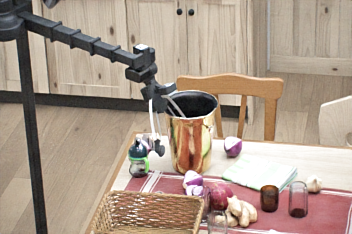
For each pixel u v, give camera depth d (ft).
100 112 19.348
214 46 18.244
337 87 19.836
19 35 12.436
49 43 18.878
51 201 16.795
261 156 12.701
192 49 18.328
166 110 12.386
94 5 18.406
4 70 19.310
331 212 11.591
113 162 17.772
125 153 12.895
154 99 11.866
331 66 20.203
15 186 17.232
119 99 19.297
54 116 19.285
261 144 12.951
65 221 16.283
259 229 11.363
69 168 17.659
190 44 18.296
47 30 12.344
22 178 17.441
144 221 11.441
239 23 17.938
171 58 18.516
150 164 12.643
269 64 20.541
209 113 12.470
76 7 18.496
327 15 19.813
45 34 12.397
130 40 18.510
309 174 12.301
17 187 17.202
